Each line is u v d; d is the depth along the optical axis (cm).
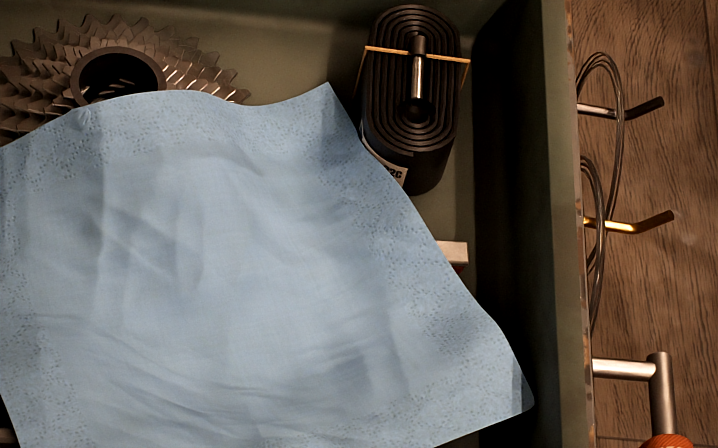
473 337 89.1
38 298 89.5
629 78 227.4
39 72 95.5
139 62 94.4
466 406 87.1
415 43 96.0
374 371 89.1
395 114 94.5
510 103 99.6
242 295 90.9
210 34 100.2
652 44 230.6
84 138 91.8
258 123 97.1
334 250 93.2
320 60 100.3
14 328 88.2
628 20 232.0
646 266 214.0
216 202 91.3
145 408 86.0
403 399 87.5
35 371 86.1
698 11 234.3
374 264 92.4
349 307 92.3
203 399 88.1
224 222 91.2
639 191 219.2
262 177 94.8
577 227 97.7
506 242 95.9
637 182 219.8
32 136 92.9
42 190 92.0
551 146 91.8
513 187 96.9
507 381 88.1
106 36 97.1
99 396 85.8
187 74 97.2
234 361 90.1
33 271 90.2
